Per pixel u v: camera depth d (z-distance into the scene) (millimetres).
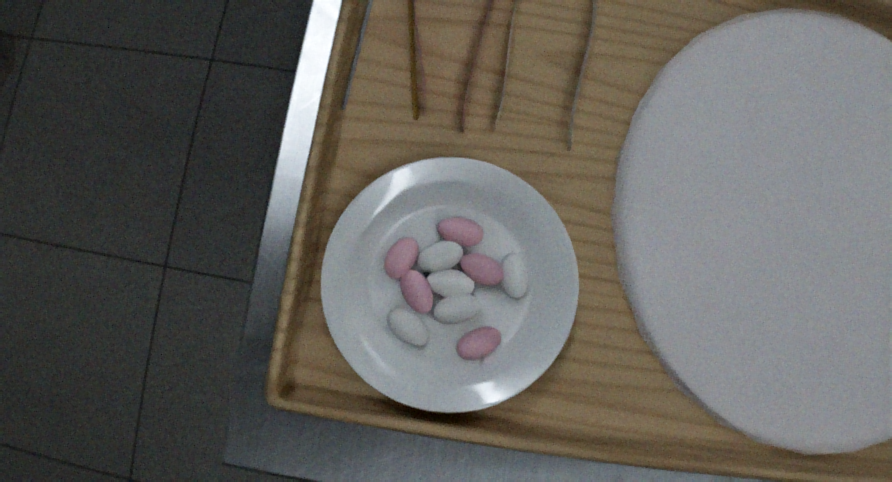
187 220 1306
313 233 415
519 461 411
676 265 412
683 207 418
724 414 411
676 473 412
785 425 404
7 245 1291
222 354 1280
